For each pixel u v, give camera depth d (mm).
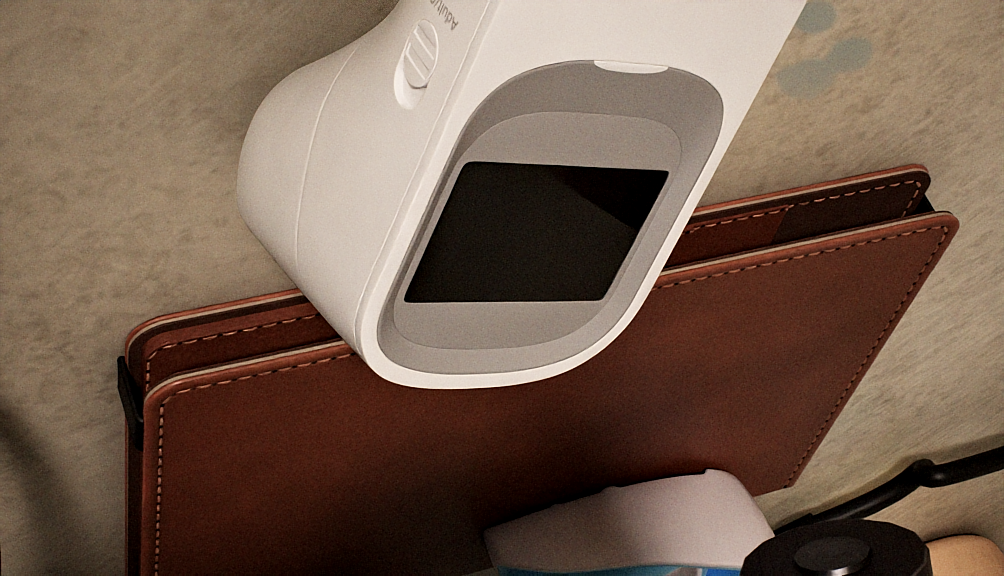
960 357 376
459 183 174
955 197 312
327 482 287
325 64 197
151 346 251
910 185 298
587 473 323
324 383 260
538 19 163
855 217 300
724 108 184
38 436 266
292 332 260
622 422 310
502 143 173
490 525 327
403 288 181
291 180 194
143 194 227
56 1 193
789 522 423
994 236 331
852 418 382
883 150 288
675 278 273
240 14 205
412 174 171
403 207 173
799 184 287
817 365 321
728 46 177
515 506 323
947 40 267
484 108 168
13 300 235
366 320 180
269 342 260
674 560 321
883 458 410
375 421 276
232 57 211
